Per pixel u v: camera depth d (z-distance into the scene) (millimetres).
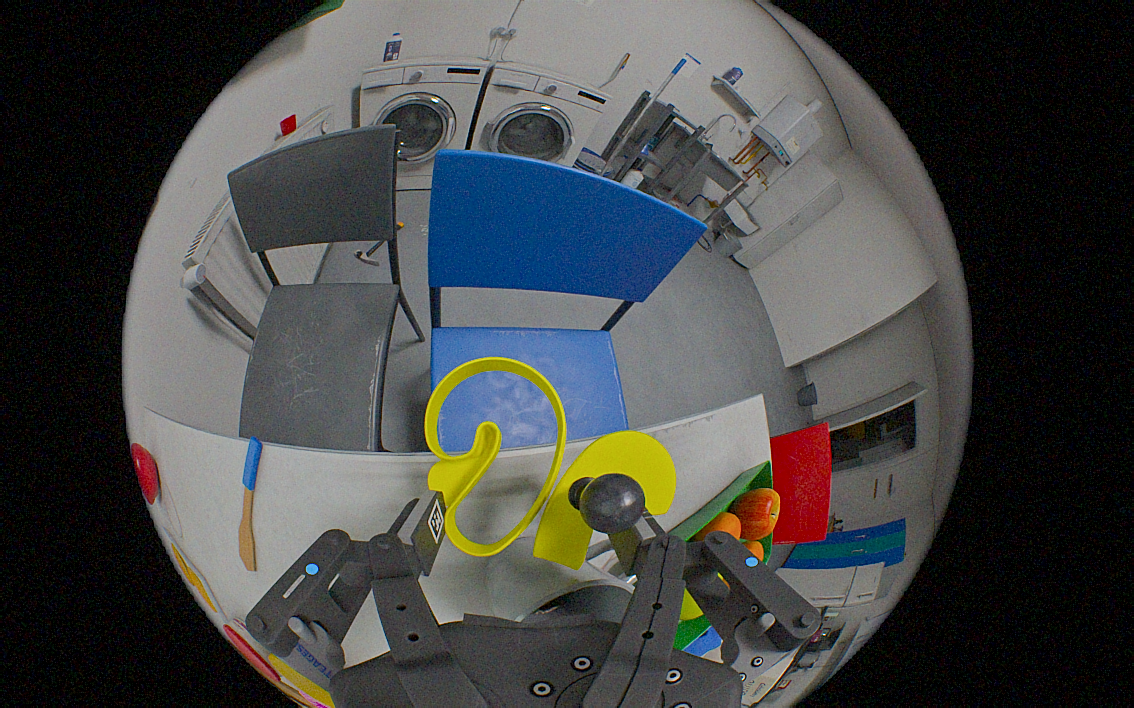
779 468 526
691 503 229
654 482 116
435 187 224
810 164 892
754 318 2072
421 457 166
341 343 408
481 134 909
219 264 155
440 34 367
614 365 611
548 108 780
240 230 194
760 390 1687
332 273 844
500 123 834
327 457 135
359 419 382
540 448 199
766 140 892
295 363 350
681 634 139
